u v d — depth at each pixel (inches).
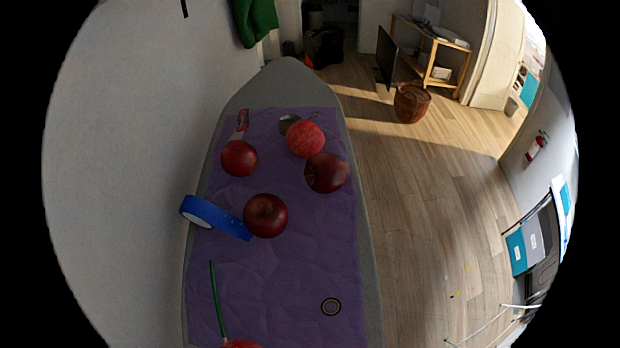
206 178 17.96
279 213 12.75
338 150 19.32
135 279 8.04
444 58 86.52
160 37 11.12
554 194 18.50
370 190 56.18
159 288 10.21
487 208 48.79
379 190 56.02
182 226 15.60
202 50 19.32
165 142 14.06
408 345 29.77
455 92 81.74
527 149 41.46
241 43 34.33
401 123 72.60
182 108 16.61
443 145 65.56
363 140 67.57
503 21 36.93
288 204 16.18
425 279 39.79
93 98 5.68
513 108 71.74
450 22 69.06
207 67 21.29
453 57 78.31
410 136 68.40
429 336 30.01
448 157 62.13
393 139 67.59
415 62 90.44
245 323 10.58
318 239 14.39
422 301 36.45
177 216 15.06
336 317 10.88
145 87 10.78
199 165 20.17
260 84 27.38
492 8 34.93
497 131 71.15
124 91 8.53
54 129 2.46
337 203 16.08
